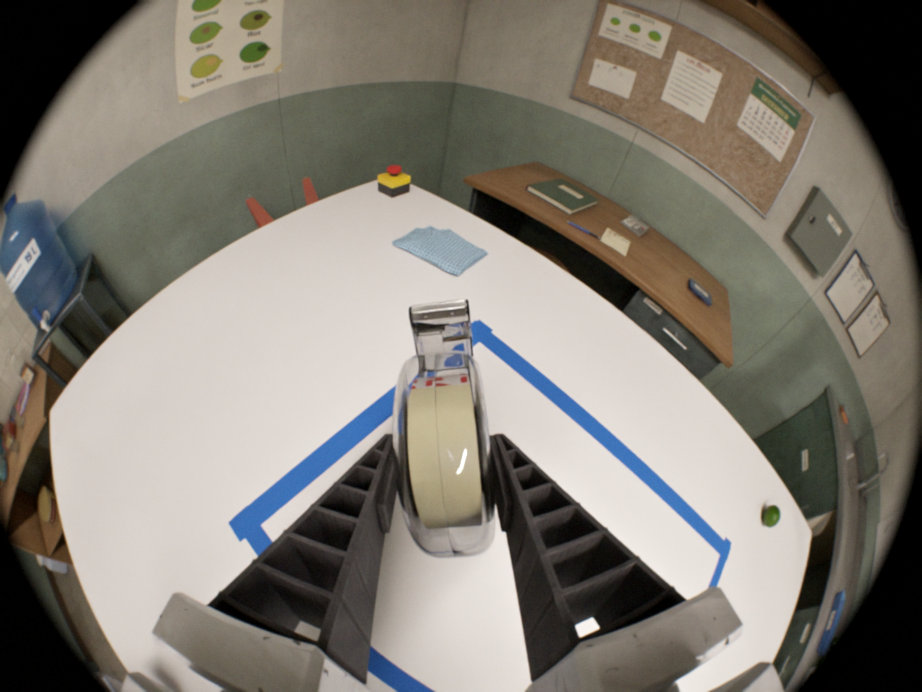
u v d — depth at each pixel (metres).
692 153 0.733
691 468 0.402
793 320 0.717
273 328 0.450
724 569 0.286
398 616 0.256
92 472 0.218
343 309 0.491
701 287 0.850
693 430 0.448
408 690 0.194
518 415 0.425
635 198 1.082
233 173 0.800
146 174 0.480
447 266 0.561
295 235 0.598
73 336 0.451
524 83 1.010
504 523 0.065
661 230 1.083
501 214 1.343
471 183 1.000
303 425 0.371
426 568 0.295
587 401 0.454
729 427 0.464
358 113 1.023
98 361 0.330
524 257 0.645
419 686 0.200
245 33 0.354
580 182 1.227
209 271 0.508
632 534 0.335
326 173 1.163
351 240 0.603
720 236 0.866
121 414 0.298
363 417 0.391
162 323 0.416
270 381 0.397
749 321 0.939
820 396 0.658
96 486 0.210
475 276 0.581
